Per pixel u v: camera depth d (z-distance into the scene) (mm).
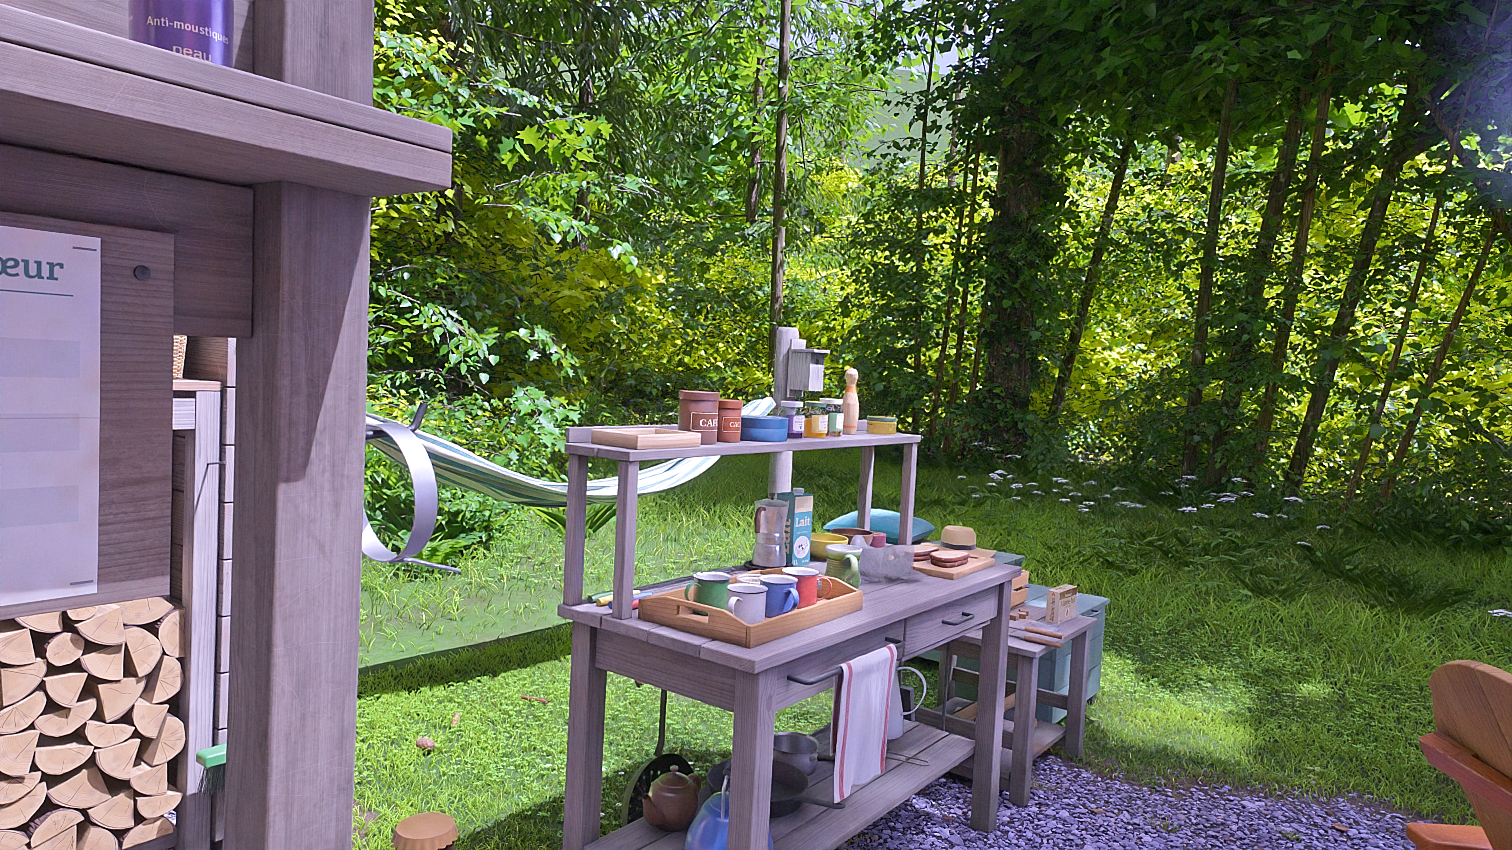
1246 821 3025
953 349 15105
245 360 578
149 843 2391
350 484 594
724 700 1915
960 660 3817
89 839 2280
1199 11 8650
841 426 2741
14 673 2142
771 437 2431
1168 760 3436
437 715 3488
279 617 566
